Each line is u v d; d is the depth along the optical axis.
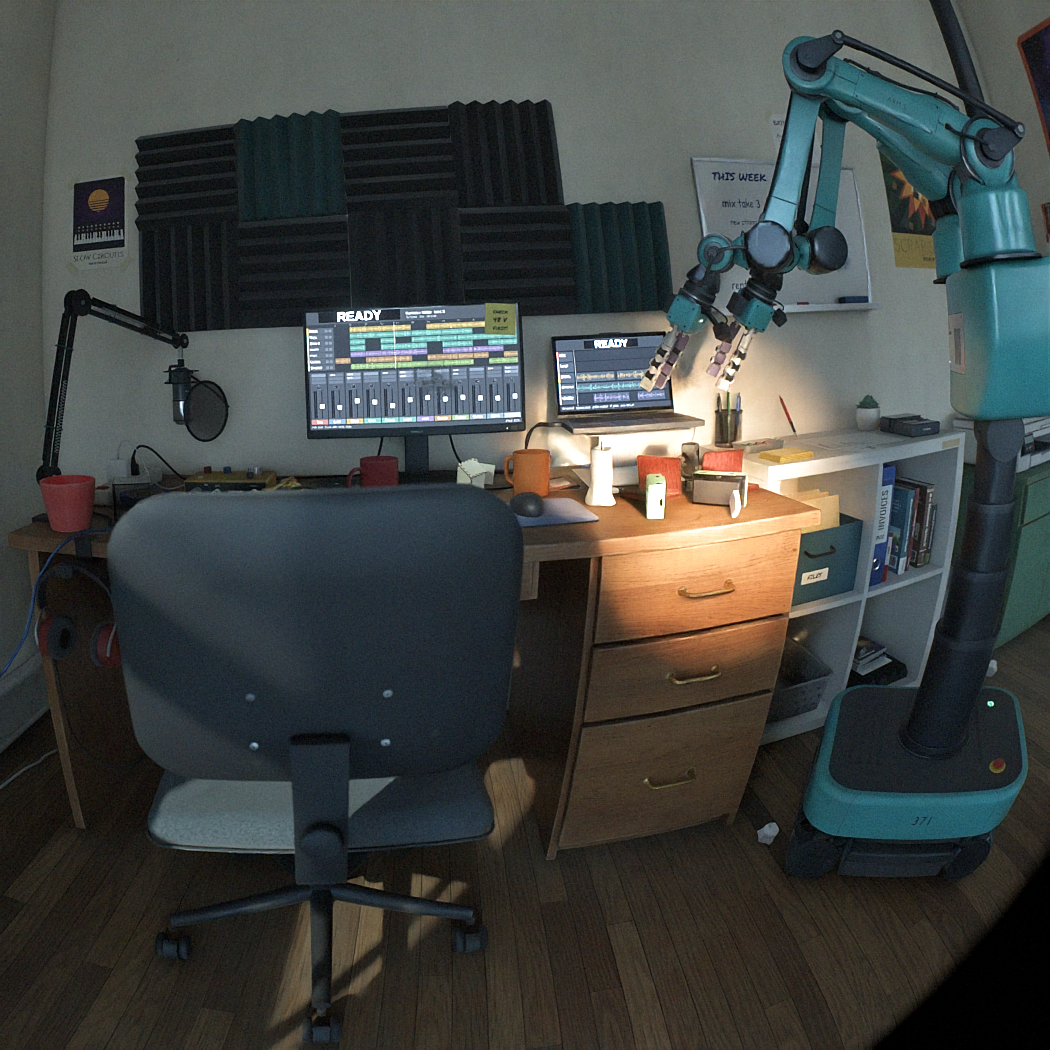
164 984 0.646
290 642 0.569
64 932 0.749
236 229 1.742
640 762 0.859
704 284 0.903
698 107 1.507
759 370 1.459
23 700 1.526
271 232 1.712
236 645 0.572
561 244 1.558
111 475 1.435
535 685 1.239
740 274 1.468
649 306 1.505
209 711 0.580
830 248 0.807
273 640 0.570
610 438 1.425
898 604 1.113
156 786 1.280
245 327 1.730
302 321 1.688
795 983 0.309
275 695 0.575
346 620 0.565
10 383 1.685
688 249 1.513
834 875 0.512
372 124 1.676
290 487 1.079
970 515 0.587
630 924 0.647
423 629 0.562
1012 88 1.032
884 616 1.168
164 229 1.770
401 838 0.619
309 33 1.738
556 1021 0.472
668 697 0.859
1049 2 0.615
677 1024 0.363
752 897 0.580
